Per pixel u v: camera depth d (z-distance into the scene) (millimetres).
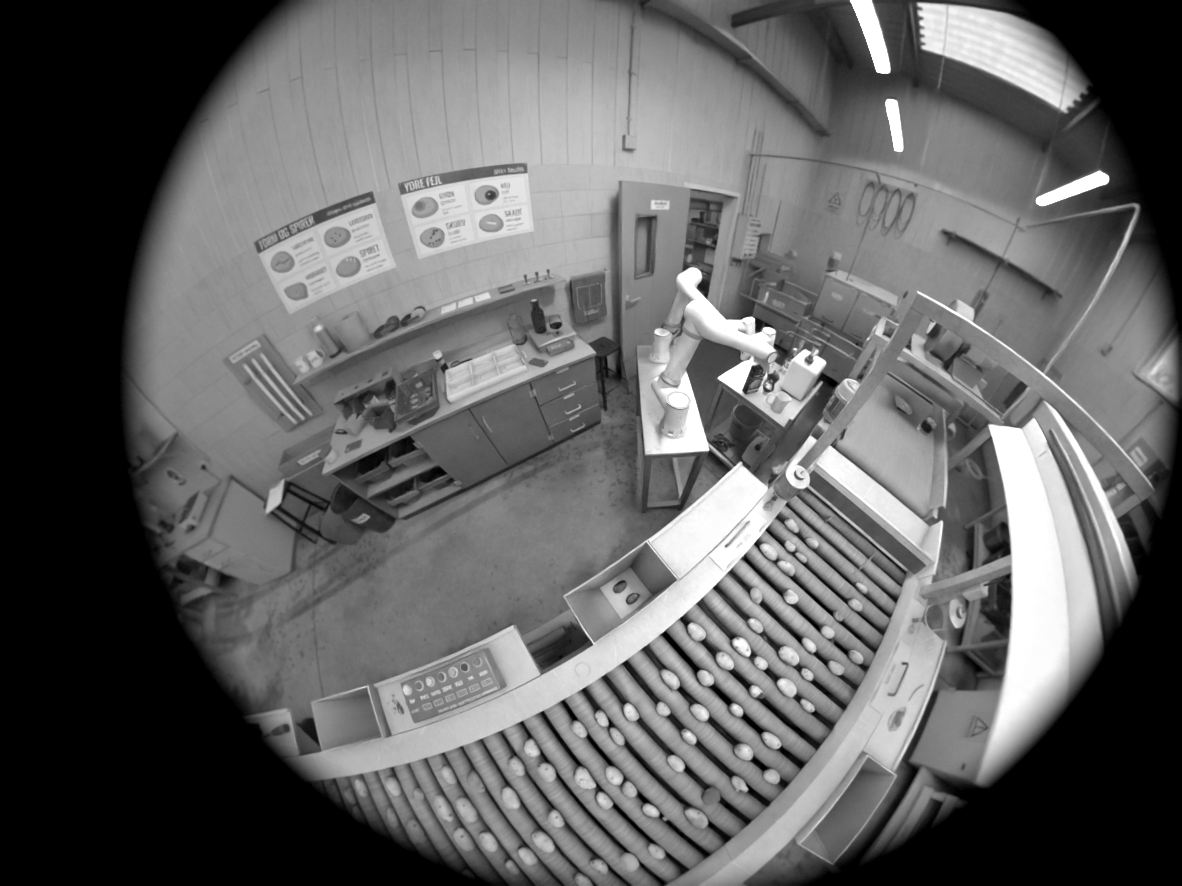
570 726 304
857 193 2884
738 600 632
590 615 573
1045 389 158
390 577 994
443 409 1248
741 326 1382
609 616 667
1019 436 196
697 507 827
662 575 682
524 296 1774
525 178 1262
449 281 1331
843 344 2518
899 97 1456
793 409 1420
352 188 619
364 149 545
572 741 268
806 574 671
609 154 1485
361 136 491
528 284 1611
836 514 844
